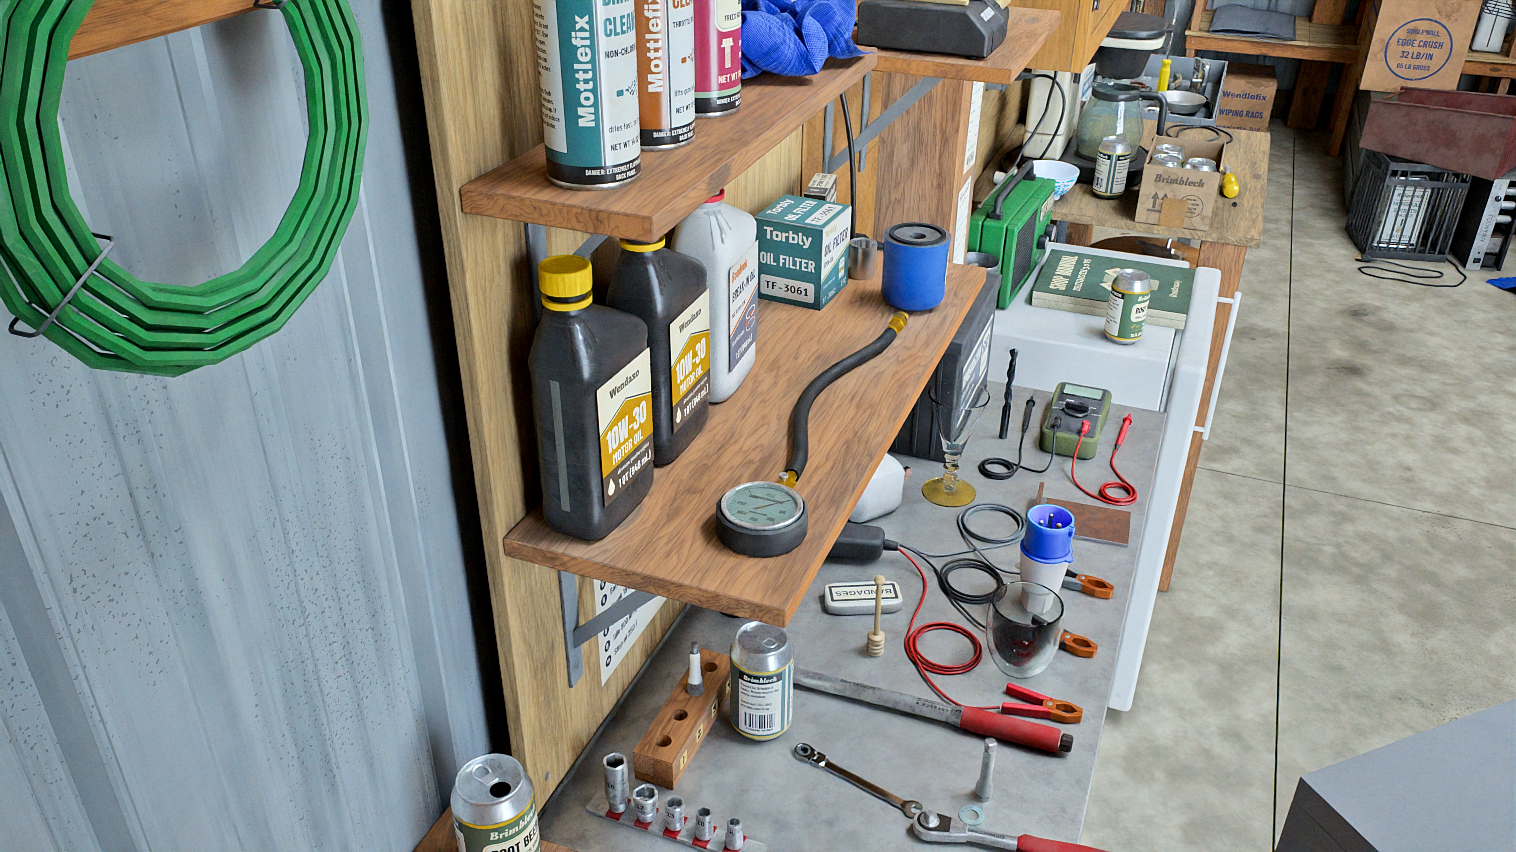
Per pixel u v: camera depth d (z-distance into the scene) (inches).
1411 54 194.72
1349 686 102.21
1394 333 161.60
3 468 24.03
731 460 43.28
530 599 41.78
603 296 42.49
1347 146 214.81
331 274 33.18
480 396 36.19
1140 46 98.22
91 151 24.50
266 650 32.56
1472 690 101.94
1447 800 35.55
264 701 32.89
